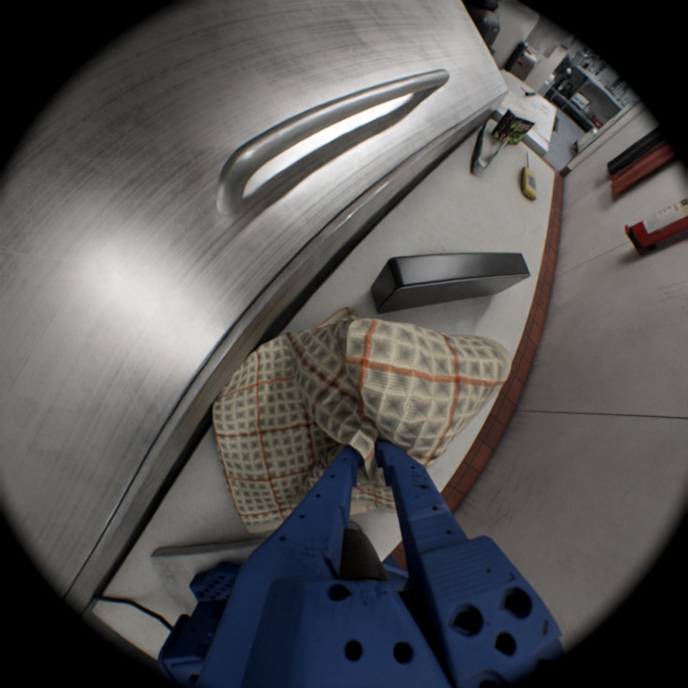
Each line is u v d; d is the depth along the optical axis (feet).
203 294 0.365
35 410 0.211
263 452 0.562
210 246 0.359
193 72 0.254
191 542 0.520
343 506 0.211
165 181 0.292
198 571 0.460
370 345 0.281
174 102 0.256
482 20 0.790
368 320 0.295
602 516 1.324
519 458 3.038
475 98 0.712
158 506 0.533
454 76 0.627
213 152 0.322
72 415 0.250
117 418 0.298
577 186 5.226
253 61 0.301
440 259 0.571
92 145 0.206
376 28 0.419
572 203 5.194
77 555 0.234
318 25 0.339
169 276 0.331
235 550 0.502
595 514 1.399
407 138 0.530
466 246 0.850
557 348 3.638
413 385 0.281
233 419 0.556
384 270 0.595
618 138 3.755
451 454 0.697
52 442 0.227
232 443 0.553
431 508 0.191
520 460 2.989
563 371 3.193
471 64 0.698
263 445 0.567
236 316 0.399
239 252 0.386
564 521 1.653
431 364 0.297
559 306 4.145
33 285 0.199
